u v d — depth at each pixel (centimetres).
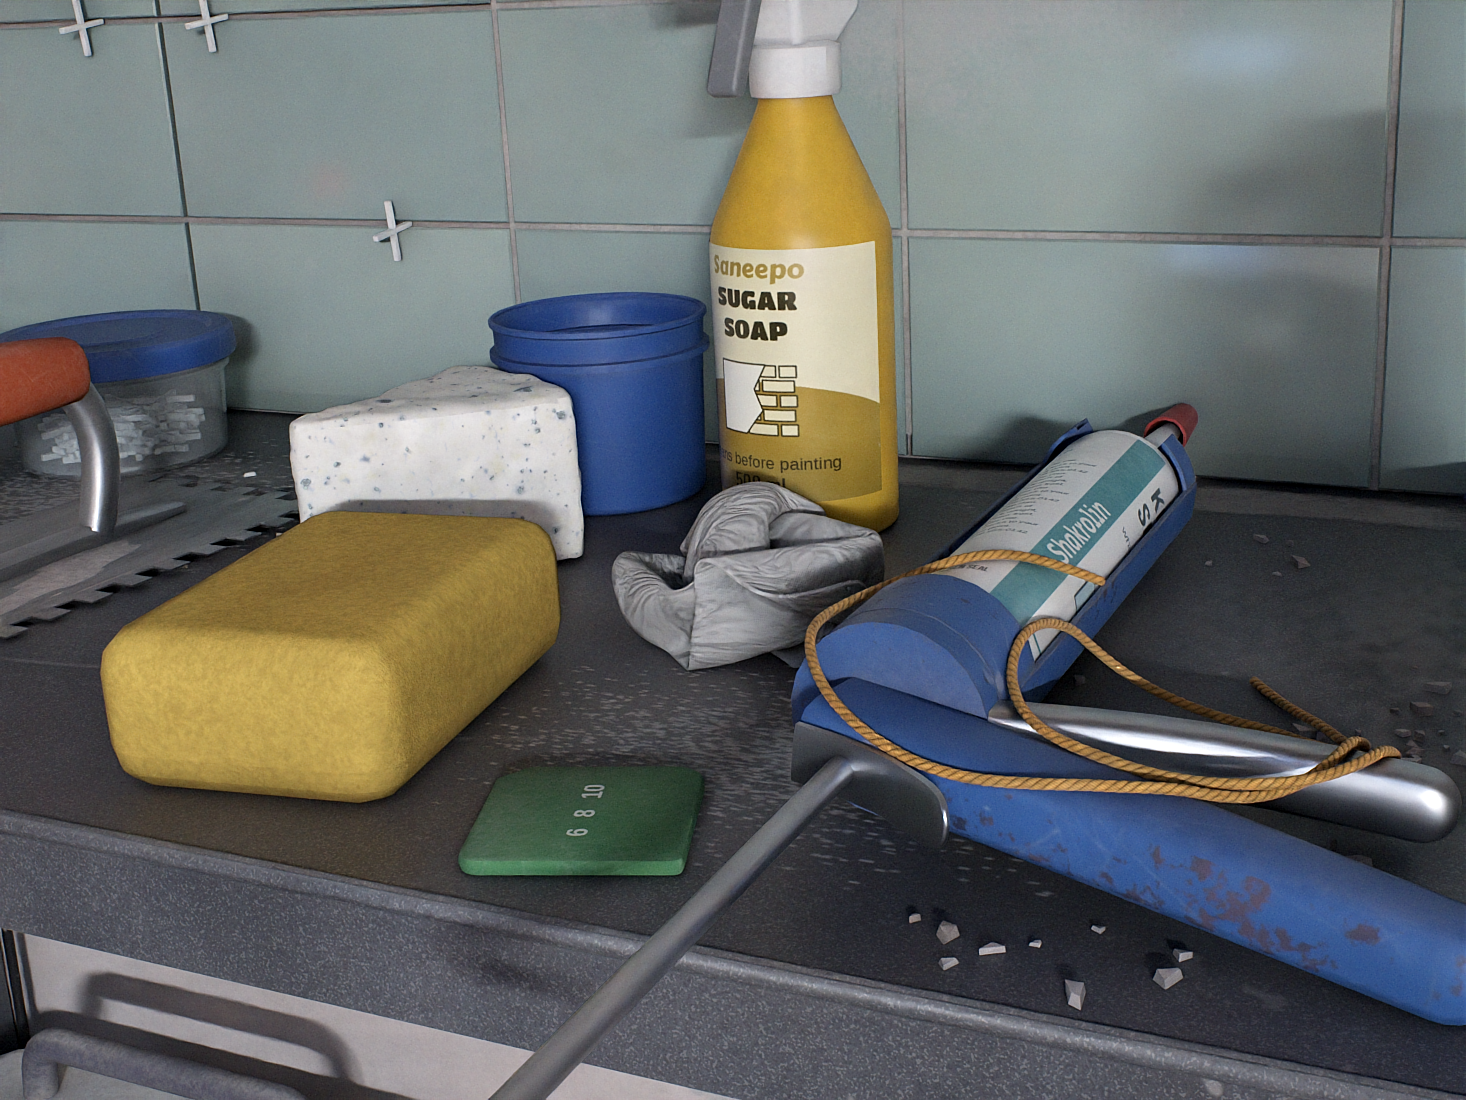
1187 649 62.5
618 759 56.2
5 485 90.7
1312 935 41.5
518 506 73.0
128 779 56.6
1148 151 78.0
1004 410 84.0
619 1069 47.2
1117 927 45.3
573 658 64.5
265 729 53.0
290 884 50.1
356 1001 50.6
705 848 50.4
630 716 59.4
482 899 48.2
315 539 62.0
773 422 73.8
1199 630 64.1
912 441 86.6
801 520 65.0
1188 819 44.0
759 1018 44.9
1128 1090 41.1
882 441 75.2
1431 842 48.7
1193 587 68.3
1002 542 57.4
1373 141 74.3
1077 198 79.8
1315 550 71.7
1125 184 78.8
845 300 72.4
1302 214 76.1
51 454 93.2
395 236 94.2
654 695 60.9
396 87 92.7
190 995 119.8
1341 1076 39.0
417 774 55.9
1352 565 69.8
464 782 55.2
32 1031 127.7
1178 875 43.1
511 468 72.5
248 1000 117.6
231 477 90.0
